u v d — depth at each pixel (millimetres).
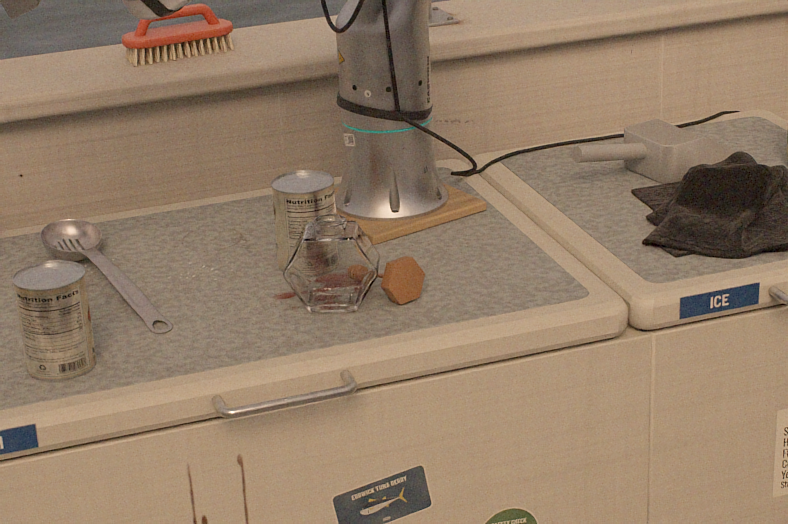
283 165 2473
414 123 2124
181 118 2392
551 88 2573
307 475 1877
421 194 2179
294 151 2470
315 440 1863
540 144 2464
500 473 1966
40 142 2337
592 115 2616
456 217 2193
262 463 1852
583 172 2340
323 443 1868
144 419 1777
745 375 2032
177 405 1784
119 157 2384
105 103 2316
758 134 2455
